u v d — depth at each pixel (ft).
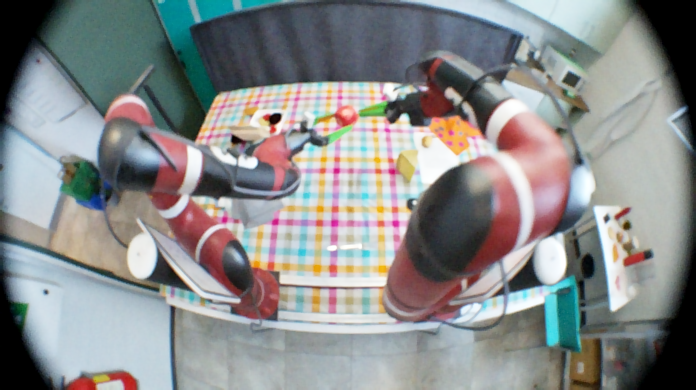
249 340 4.652
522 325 4.518
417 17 3.153
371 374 4.336
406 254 0.894
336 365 4.451
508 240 0.558
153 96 2.417
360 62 4.137
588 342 2.975
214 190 1.236
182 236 1.799
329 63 4.178
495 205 0.530
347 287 2.916
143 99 3.495
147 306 3.755
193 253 1.771
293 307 2.799
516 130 0.808
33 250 1.151
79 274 1.880
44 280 1.208
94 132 3.832
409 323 2.697
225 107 4.387
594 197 4.498
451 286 0.763
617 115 3.016
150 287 4.018
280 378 4.258
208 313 2.707
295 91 4.487
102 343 2.048
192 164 1.058
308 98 4.377
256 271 2.820
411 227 0.816
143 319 3.487
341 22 3.336
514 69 0.695
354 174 3.619
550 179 0.546
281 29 3.434
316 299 2.849
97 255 5.247
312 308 2.797
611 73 2.940
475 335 4.585
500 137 0.903
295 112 4.213
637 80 2.165
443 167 3.670
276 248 3.138
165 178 0.936
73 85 2.287
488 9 4.158
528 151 0.635
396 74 4.355
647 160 2.317
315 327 2.698
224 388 3.980
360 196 3.462
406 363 4.422
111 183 0.718
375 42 3.719
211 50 3.597
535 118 0.775
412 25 3.310
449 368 4.267
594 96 3.907
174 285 1.195
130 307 3.168
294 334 4.773
